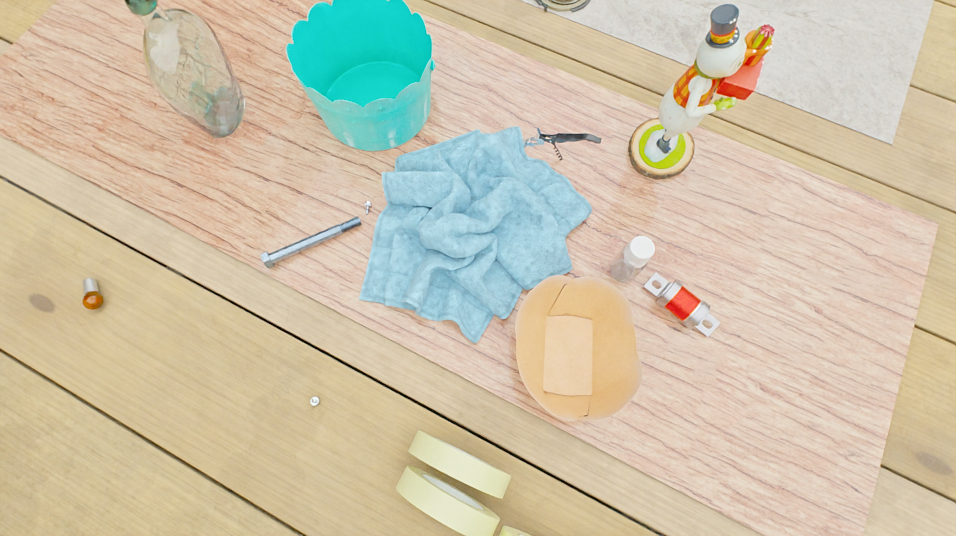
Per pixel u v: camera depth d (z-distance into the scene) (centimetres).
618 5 85.0
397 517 60.2
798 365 65.3
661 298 65.3
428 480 53.4
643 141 74.6
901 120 77.6
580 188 73.8
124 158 75.9
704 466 61.5
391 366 65.9
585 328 67.0
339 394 64.8
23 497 61.1
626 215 72.4
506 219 70.5
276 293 69.2
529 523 59.9
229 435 63.3
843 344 66.2
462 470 51.1
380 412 64.1
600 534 59.5
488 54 81.7
